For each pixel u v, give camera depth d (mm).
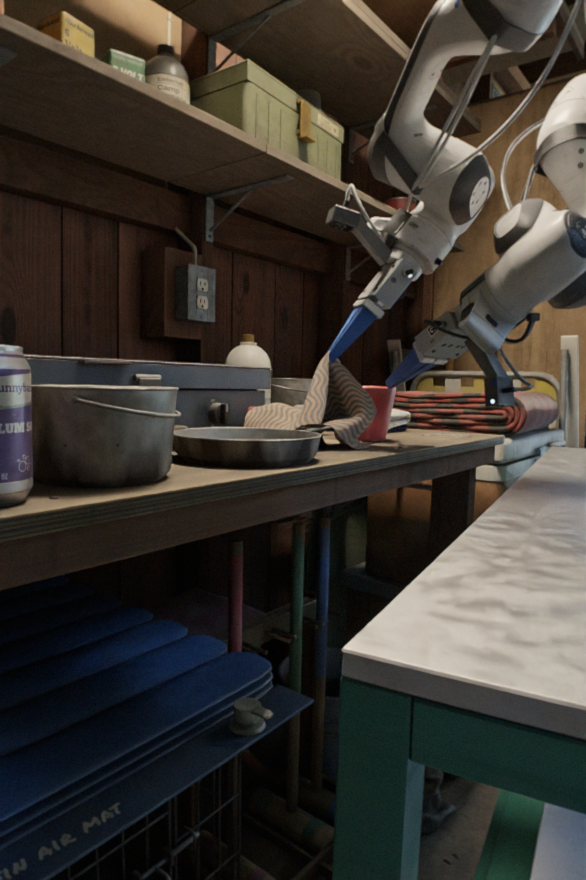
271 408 908
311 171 1227
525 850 839
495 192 2122
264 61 1446
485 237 2156
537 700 258
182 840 986
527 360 2092
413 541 1459
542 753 260
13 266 1126
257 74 1115
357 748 303
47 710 645
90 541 486
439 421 1434
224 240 1504
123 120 979
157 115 960
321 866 1015
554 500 724
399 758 292
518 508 671
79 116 964
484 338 793
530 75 3161
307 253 1780
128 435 528
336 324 1889
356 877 308
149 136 1045
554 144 894
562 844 723
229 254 1584
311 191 1335
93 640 838
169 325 1329
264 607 1821
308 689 1225
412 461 910
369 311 903
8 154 1055
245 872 958
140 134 1036
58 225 1192
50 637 833
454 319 859
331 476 736
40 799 511
